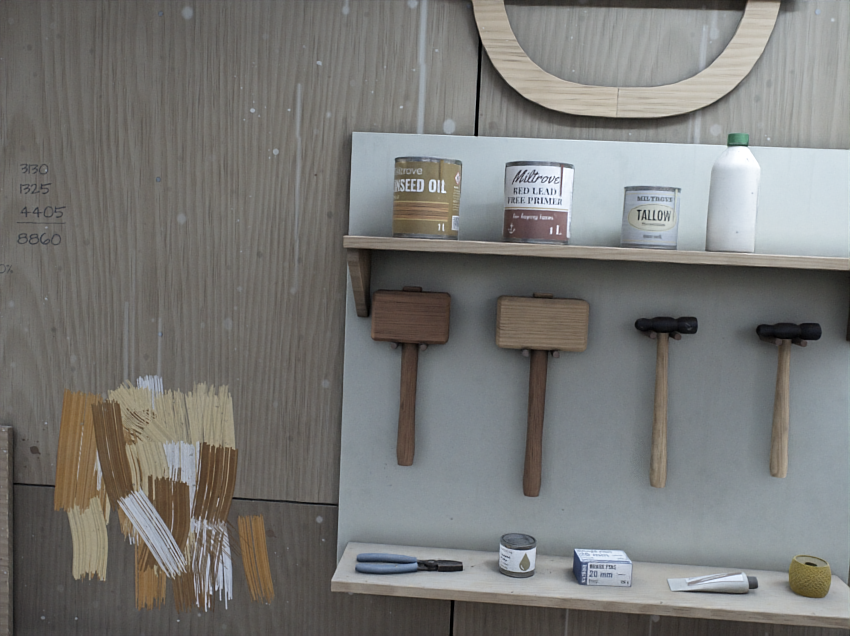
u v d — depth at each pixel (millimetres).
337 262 1437
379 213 1404
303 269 1443
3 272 1480
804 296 1367
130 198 1453
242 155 1432
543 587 1299
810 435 1387
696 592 1307
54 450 1505
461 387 1421
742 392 1389
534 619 1472
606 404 1406
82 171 1454
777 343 1304
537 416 1361
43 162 1458
